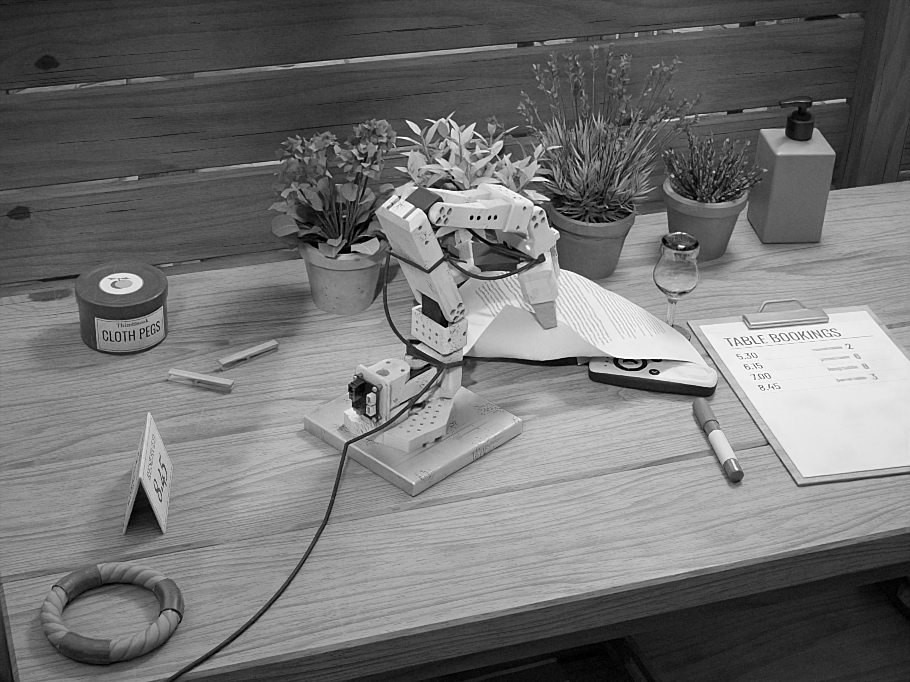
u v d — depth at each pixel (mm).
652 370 1766
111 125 1948
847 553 1569
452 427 1664
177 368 1769
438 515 1569
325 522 1549
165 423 1680
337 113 2040
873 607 2303
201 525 1540
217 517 1551
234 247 2088
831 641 2238
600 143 1931
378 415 1609
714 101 2222
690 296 1950
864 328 1894
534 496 1601
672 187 2036
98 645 1366
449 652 1456
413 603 1458
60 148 1941
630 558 1525
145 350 1793
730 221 1998
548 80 1931
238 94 1982
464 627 1447
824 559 1562
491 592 1476
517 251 1690
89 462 1617
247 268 1962
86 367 1763
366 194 1888
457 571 1499
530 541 1541
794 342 1860
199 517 1550
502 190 1628
